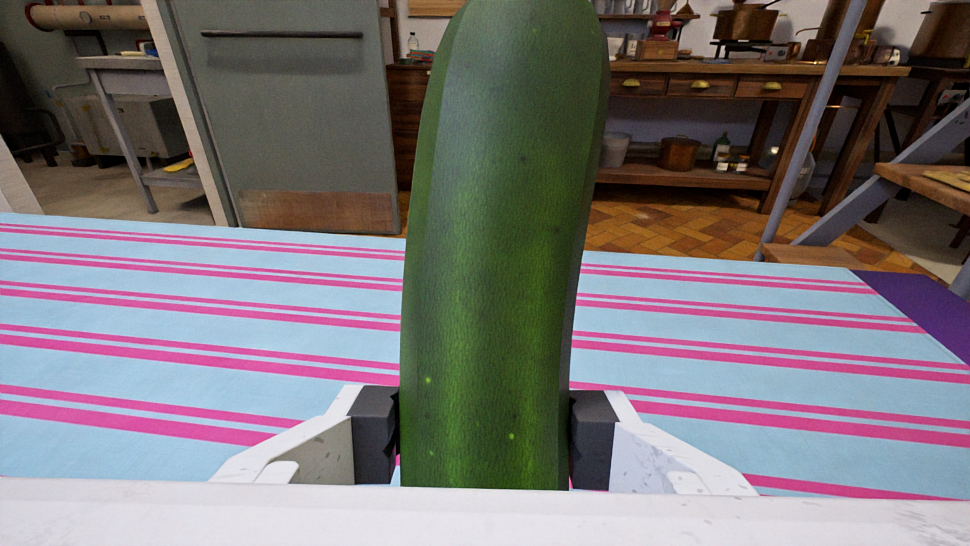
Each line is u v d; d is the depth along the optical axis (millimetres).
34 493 58
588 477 96
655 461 83
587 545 51
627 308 513
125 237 677
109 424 360
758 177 2692
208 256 623
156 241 665
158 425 359
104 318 490
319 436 86
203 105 2184
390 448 99
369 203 2338
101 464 327
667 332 473
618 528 53
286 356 435
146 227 711
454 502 57
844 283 566
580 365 426
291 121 2138
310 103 2088
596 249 2295
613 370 420
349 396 101
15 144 3590
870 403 385
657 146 3105
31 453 335
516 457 84
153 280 564
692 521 54
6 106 3454
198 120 2197
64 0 3329
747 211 2785
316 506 56
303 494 59
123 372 414
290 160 2241
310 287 550
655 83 2450
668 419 368
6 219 737
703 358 436
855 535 53
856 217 1179
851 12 961
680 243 2364
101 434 351
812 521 55
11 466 325
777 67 2303
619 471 92
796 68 2293
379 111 2089
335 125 2135
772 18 2350
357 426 94
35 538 50
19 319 488
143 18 3050
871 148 3032
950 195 894
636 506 57
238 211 2410
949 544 52
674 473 75
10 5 3410
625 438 90
